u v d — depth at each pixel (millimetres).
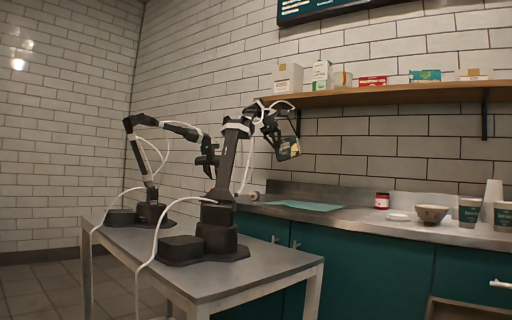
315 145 1649
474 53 1125
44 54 2317
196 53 2389
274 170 1817
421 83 1067
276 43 1863
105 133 2883
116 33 2874
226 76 2136
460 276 714
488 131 1088
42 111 2360
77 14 2512
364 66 1480
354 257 929
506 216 745
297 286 1057
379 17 1427
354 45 1518
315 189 1614
